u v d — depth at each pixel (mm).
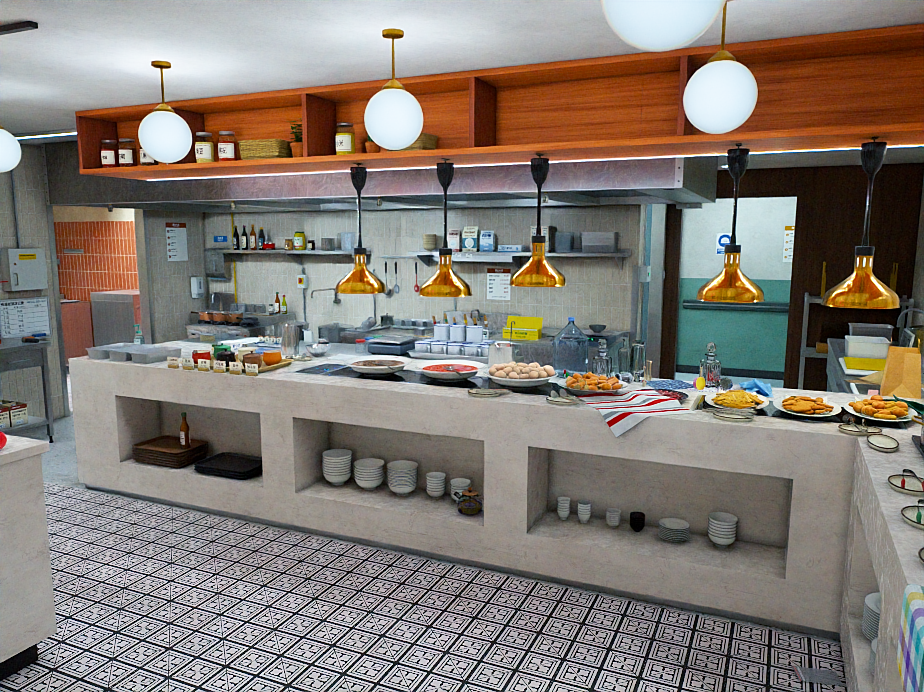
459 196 6897
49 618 2925
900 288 6939
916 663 1490
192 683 2787
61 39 3024
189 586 3563
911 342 5008
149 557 3887
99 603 3398
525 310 6945
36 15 2698
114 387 4670
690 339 9115
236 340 5641
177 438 4940
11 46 3135
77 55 3289
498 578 3646
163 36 2980
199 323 7784
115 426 4718
